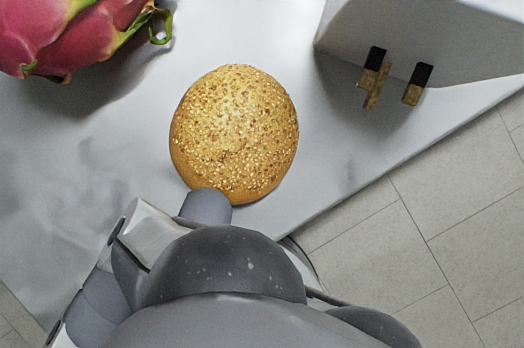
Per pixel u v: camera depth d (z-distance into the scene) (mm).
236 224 262
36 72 191
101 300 115
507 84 227
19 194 265
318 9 222
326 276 1218
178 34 230
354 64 229
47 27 167
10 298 1307
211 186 227
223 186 225
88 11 174
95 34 182
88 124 248
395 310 1239
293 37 227
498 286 1195
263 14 224
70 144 253
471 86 229
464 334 1250
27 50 171
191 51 232
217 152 214
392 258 1188
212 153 215
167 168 254
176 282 54
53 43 175
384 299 1230
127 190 259
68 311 123
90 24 177
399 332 68
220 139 211
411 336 70
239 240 56
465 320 1235
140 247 87
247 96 207
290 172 250
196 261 54
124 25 194
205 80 213
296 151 246
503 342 1250
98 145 252
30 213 268
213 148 214
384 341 66
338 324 51
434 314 1235
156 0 225
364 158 245
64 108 246
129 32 195
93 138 251
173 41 231
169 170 254
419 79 183
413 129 238
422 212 1141
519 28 116
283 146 217
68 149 254
